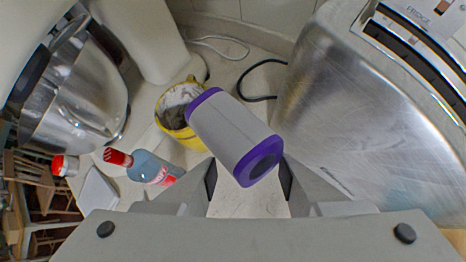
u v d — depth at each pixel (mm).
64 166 286
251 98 263
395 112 57
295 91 116
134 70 289
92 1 91
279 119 174
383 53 51
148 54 195
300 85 106
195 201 77
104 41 272
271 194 237
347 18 57
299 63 92
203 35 312
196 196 78
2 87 64
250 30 245
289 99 131
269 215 233
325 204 50
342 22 58
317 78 86
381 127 72
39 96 164
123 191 289
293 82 111
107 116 181
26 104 144
